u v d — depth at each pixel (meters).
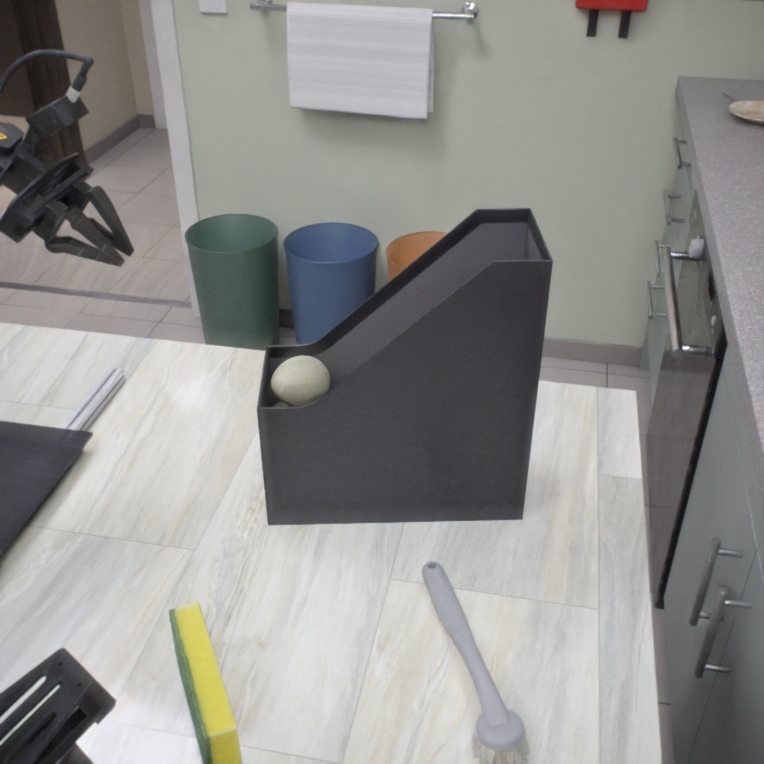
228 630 0.893
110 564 0.968
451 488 0.998
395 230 2.762
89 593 0.933
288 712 0.814
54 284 3.292
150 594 0.932
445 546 0.992
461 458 0.974
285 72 2.562
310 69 2.453
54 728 0.450
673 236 2.364
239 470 1.101
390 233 2.771
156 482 1.082
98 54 4.319
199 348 1.340
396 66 2.402
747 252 1.452
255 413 1.201
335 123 2.614
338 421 0.940
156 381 1.265
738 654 1.177
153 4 2.523
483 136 2.542
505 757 0.777
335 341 1.030
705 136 1.933
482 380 0.917
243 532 1.010
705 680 1.353
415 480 0.989
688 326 1.850
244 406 1.215
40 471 1.058
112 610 0.914
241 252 2.572
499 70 2.433
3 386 1.254
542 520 1.028
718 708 1.251
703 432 1.603
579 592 0.936
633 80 2.375
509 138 2.530
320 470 0.976
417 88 2.424
